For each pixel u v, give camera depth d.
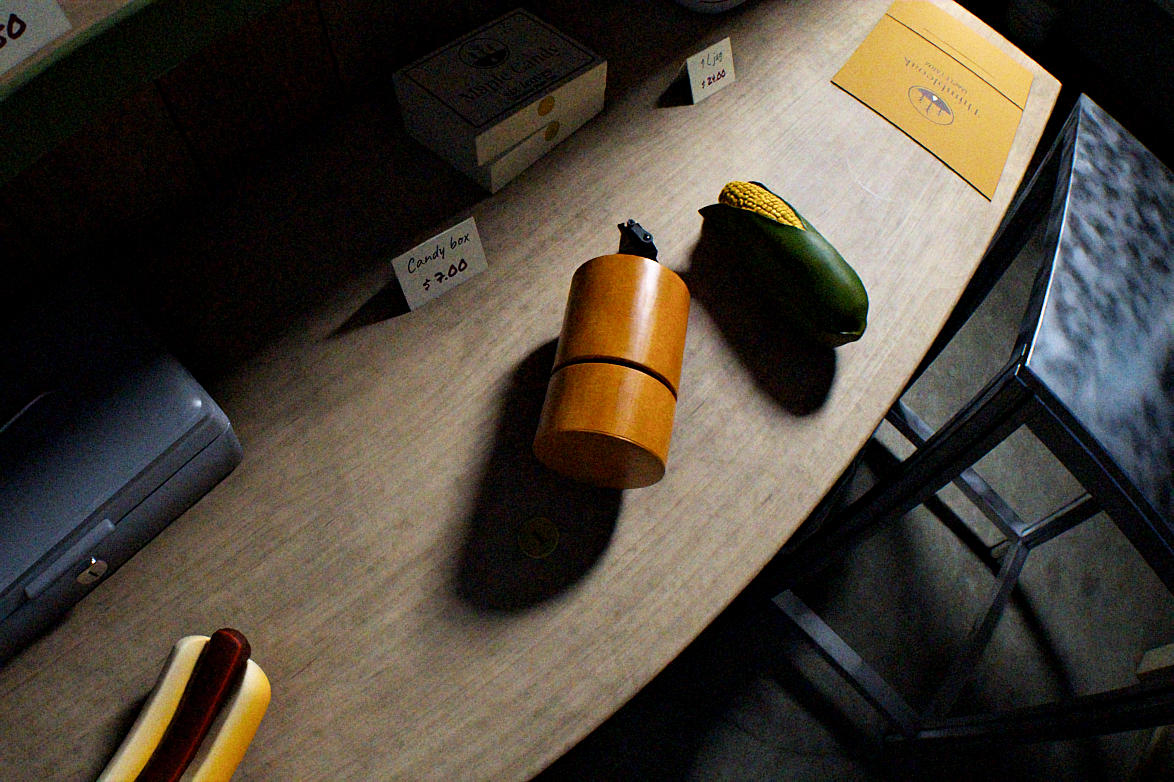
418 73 0.516
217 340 0.513
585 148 0.525
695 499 0.385
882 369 0.385
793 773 0.921
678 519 0.382
